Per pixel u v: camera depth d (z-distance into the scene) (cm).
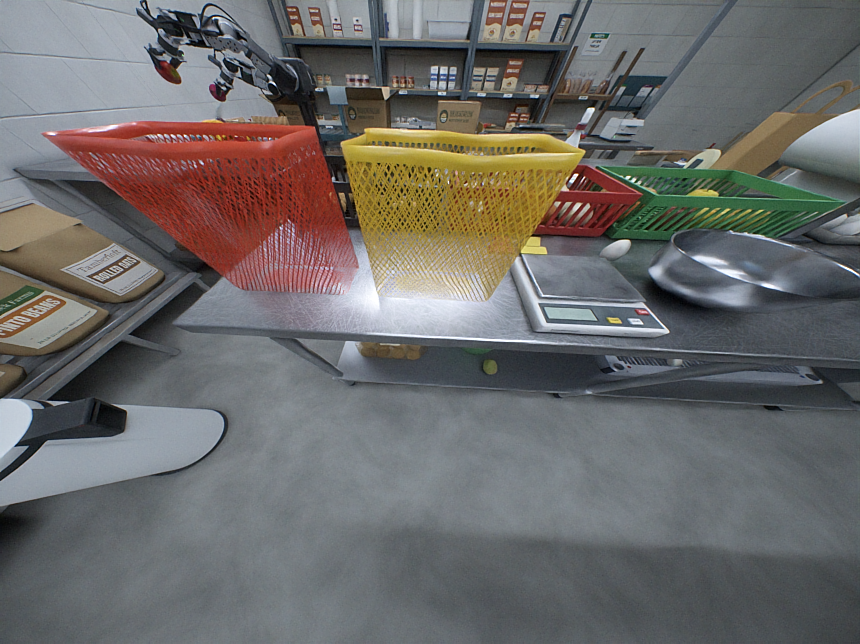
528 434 96.3
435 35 228.1
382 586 66.4
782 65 252.0
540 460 89.7
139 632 60.0
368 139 22.7
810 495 83.6
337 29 231.7
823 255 31.9
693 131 310.7
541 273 35.8
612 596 66.0
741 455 92.4
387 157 16.7
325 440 93.0
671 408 105.5
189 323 31.7
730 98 278.7
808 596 66.7
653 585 67.6
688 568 70.1
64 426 47.8
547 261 38.3
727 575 69.3
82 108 110.4
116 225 126.3
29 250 78.7
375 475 85.1
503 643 60.0
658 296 38.0
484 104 297.1
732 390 88.3
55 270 84.8
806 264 33.0
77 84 108.2
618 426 99.3
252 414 99.7
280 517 76.4
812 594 67.0
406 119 316.7
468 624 62.0
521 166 16.6
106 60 116.8
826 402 85.7
